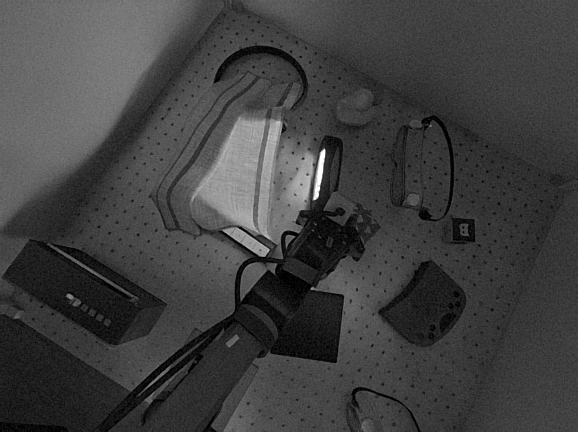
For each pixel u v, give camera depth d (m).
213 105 0.750
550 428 0.508
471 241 0.704
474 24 0.570
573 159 0.710
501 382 0.647
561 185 0.766
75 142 0.638
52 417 1.453
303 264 0.432
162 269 0.718
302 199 0.756
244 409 0.673
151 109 0.784
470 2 0.542
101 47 0.578
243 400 0.676
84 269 0.576
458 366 0.701
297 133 0.784
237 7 0.820
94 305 0.554
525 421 0.554
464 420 0.683
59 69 0.530
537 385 0.570
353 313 0.714
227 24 0.831
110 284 0.572
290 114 0.769
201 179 0.690
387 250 0.741
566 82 0.574
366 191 0.764
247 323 0.384
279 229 0.742
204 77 0.804
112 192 0.745
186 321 0.700
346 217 0.515
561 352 0.561
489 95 0.680
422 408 0.684
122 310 0.554
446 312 0.666
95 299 0.556
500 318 0.722
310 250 0.428
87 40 0.547
